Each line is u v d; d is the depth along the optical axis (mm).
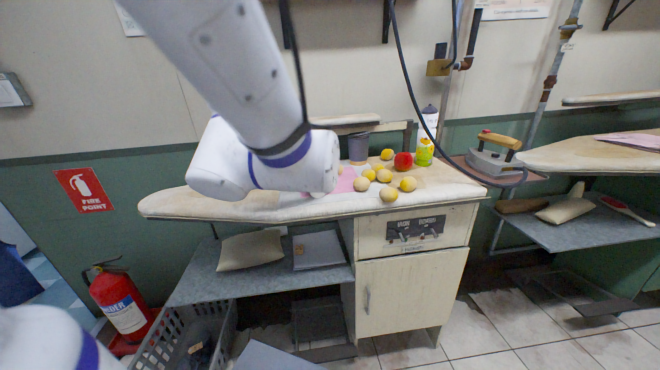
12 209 1081
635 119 1269
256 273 875
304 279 836
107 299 1108
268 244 900
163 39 155
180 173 1100
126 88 920
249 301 1485
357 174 865
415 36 960
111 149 1015
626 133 1103
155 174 1088
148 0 132
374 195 716
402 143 1167
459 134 1183
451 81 1060
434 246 827
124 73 897
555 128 1234
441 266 855
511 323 1262
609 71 1129
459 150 1224
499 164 793
